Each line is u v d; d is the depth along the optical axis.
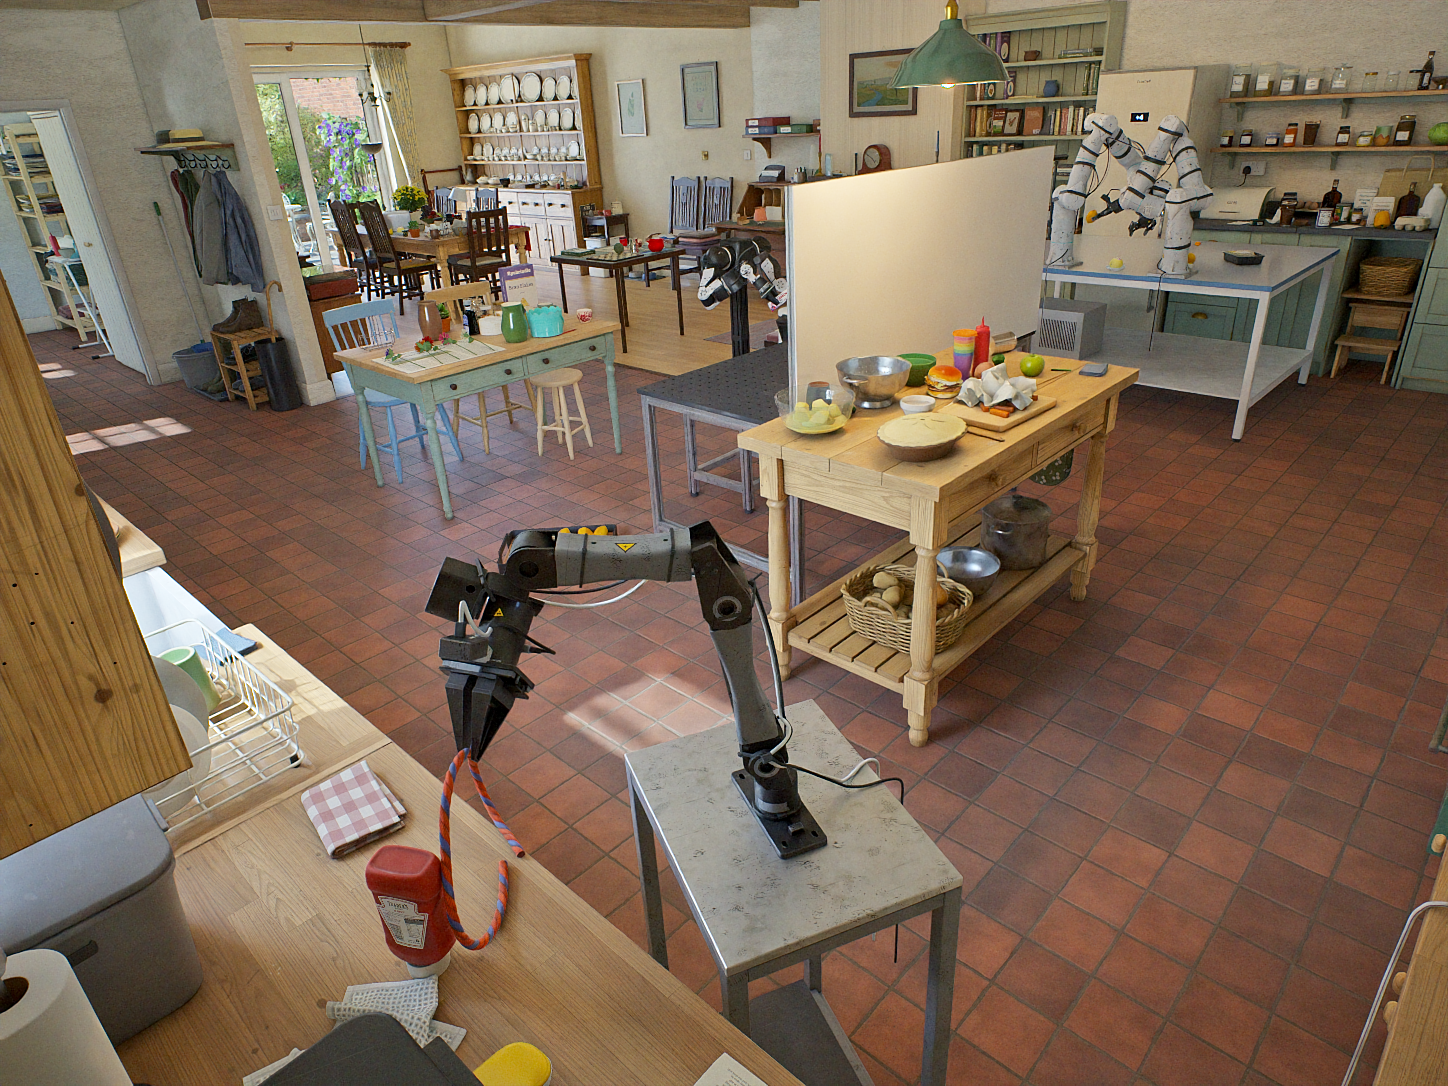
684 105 9.385
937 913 1.246
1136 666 3.076
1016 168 3.614
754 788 1.327
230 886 1.198
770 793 1.295
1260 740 2.704
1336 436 4.872
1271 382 5.029
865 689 3.041
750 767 1.260
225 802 1.316
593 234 10.641
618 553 1.118
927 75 2.448
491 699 1.108
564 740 2.881
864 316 3.157
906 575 3.049
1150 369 5.373
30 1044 0.765
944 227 3.362
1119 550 3.834
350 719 1.519
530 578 1.121
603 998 1.018
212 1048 0.988
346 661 3.373
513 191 11.150
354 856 1.235
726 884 1.223
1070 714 2.863
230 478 5.205
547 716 3.000
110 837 1.006
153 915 0.975
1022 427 2.655
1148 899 2.205
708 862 1.261
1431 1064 0.901
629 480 4.848
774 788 1.279
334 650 3.447
